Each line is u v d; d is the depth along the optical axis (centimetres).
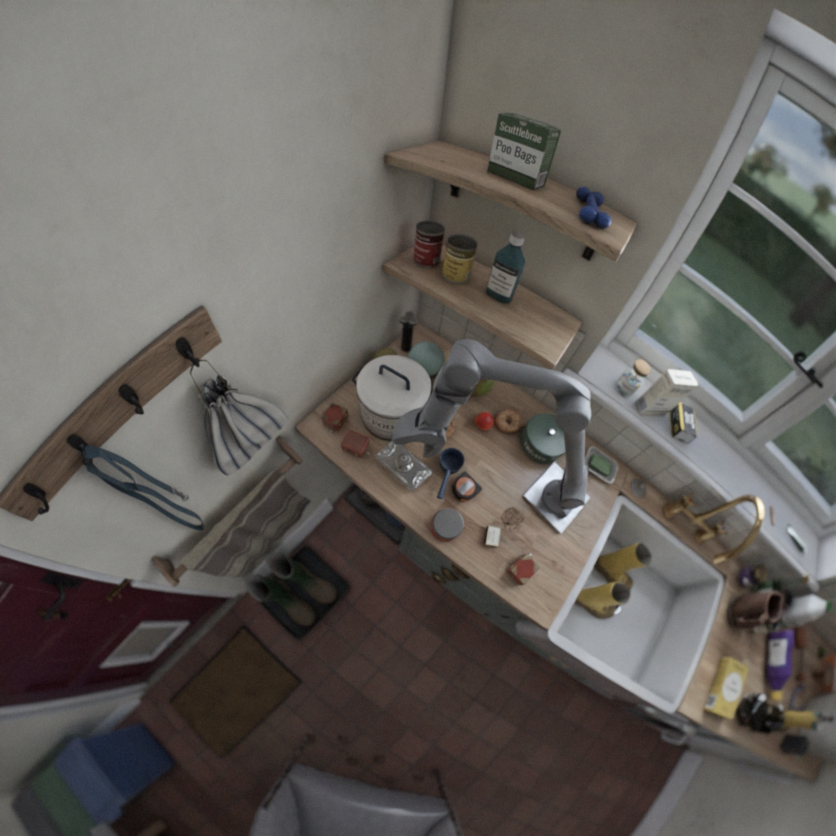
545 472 96.3
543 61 41.2
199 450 71.8
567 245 69.6
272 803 55.9
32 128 14.2
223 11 20.1
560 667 124.3
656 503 92.8
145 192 31.7
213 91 28.7
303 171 50.3
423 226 80.6
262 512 96.1
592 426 101.0
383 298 99.3
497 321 77.8
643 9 22.2
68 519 45.4
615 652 87.8
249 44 26.4
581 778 97.4
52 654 52.2
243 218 47.7
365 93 46.4
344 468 95.5
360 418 104.4
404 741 114.9
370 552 166.1
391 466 93.1
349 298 86.1
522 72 45.5
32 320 27.1
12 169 15.1
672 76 28.8
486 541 85.0
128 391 45.6
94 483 48.7
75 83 14.7
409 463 90.7
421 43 44.0
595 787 92.6
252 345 68.2
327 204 60.0
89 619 66.3
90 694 74.2
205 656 128.1
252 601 147.3
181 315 49.3
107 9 10.7
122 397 45.1
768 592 59.1
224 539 84.4
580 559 83.8
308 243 63.1
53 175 19.9
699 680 60.0
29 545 37.7
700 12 16.5
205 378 62.1
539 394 109.1
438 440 75.5
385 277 93.1
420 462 94.2
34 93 11.7
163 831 61.7
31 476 34.0
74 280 30.1
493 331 78.1
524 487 95.0
